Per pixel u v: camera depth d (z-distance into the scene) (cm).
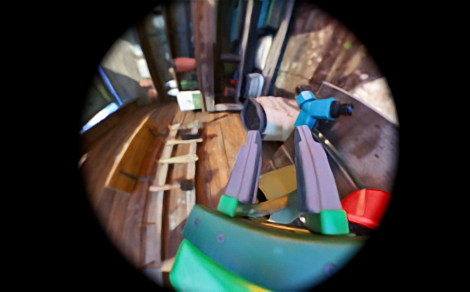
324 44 31.2
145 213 29.2
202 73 59.6
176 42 61.4
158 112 89.2
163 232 26.3
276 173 17.1
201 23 32.2
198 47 43.1
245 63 102.7
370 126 6.5
